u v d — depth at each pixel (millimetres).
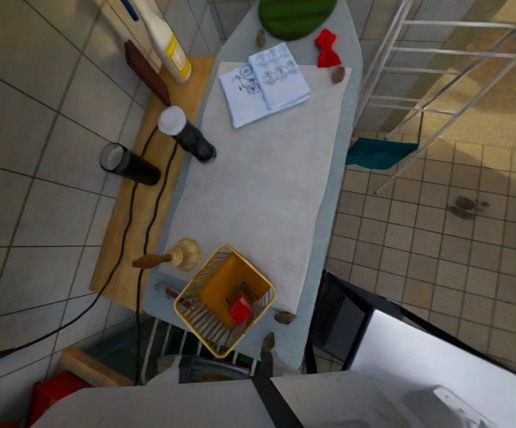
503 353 960
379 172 1223
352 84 445
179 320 447
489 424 388
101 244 563
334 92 450
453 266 1066
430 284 1077
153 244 518
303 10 494
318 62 466
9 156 342
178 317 449
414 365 441
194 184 491
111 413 97
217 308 428
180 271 463
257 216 444
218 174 481
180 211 488
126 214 551
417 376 436
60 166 424
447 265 1073
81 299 537
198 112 525
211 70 539
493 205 1067
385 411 97
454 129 1168
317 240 410
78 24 392
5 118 326
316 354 1145
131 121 568
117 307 670
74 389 441
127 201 557
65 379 458
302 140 448
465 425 343
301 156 444
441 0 576
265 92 459
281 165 451
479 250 1051
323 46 460
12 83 323
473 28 617
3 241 358
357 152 917
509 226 1037
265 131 472
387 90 948
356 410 100
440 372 428
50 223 429
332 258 1206
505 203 1056
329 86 455
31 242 402
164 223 497
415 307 1076
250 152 472
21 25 315
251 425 92
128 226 537
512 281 998
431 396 410
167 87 590
